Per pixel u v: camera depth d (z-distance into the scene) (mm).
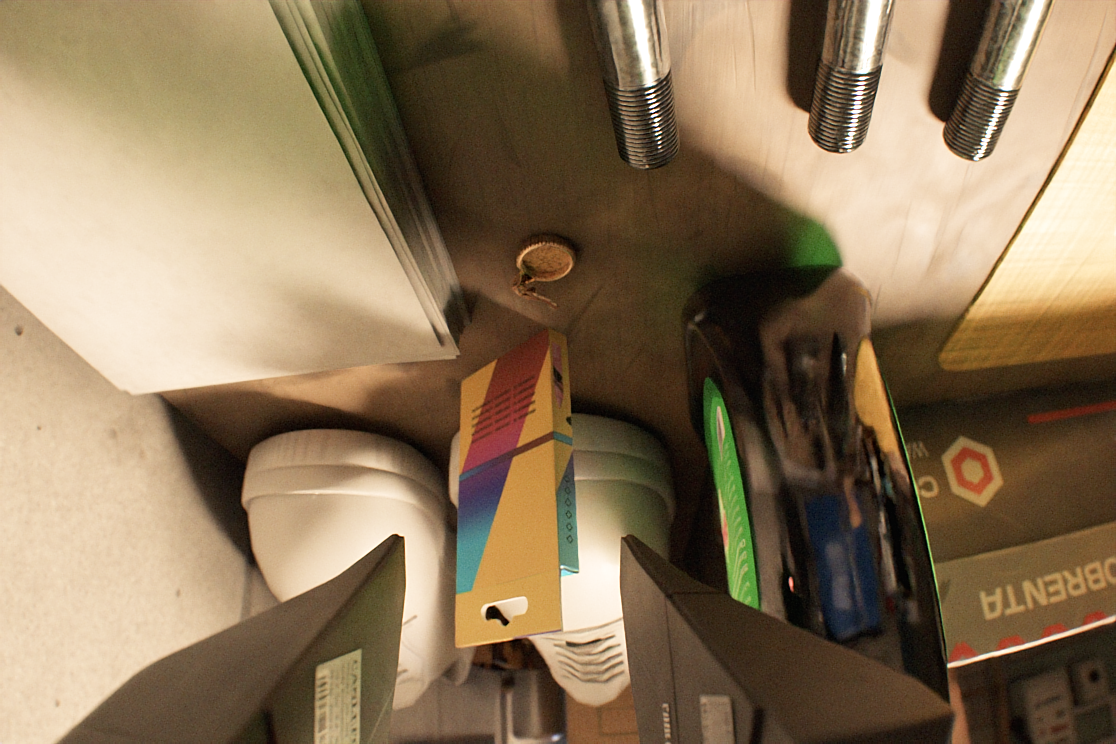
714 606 89
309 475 260
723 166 167
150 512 252
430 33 130
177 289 167
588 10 115
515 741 1044
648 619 104
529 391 224
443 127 153
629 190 174
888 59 135
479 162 164
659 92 129
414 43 132
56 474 198
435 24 128
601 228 187
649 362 254
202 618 277
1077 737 1635
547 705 709
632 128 138
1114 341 251
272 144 127
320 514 260
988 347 251
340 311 180
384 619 106
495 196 174
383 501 278
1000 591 239
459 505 231
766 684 65
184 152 125
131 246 149
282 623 79
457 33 130
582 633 303
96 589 209
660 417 297
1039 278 208
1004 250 197
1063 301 221
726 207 181
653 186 173
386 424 292
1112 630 1913
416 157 161
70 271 155
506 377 238
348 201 144
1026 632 227
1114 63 124
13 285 157
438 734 622
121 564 227
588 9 115
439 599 380
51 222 137
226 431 295
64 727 173
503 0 124
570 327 231
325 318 182
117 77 106
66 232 141
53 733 167
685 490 386
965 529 261
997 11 109
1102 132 145
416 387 264
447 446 315
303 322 184
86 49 99
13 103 105
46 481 192
